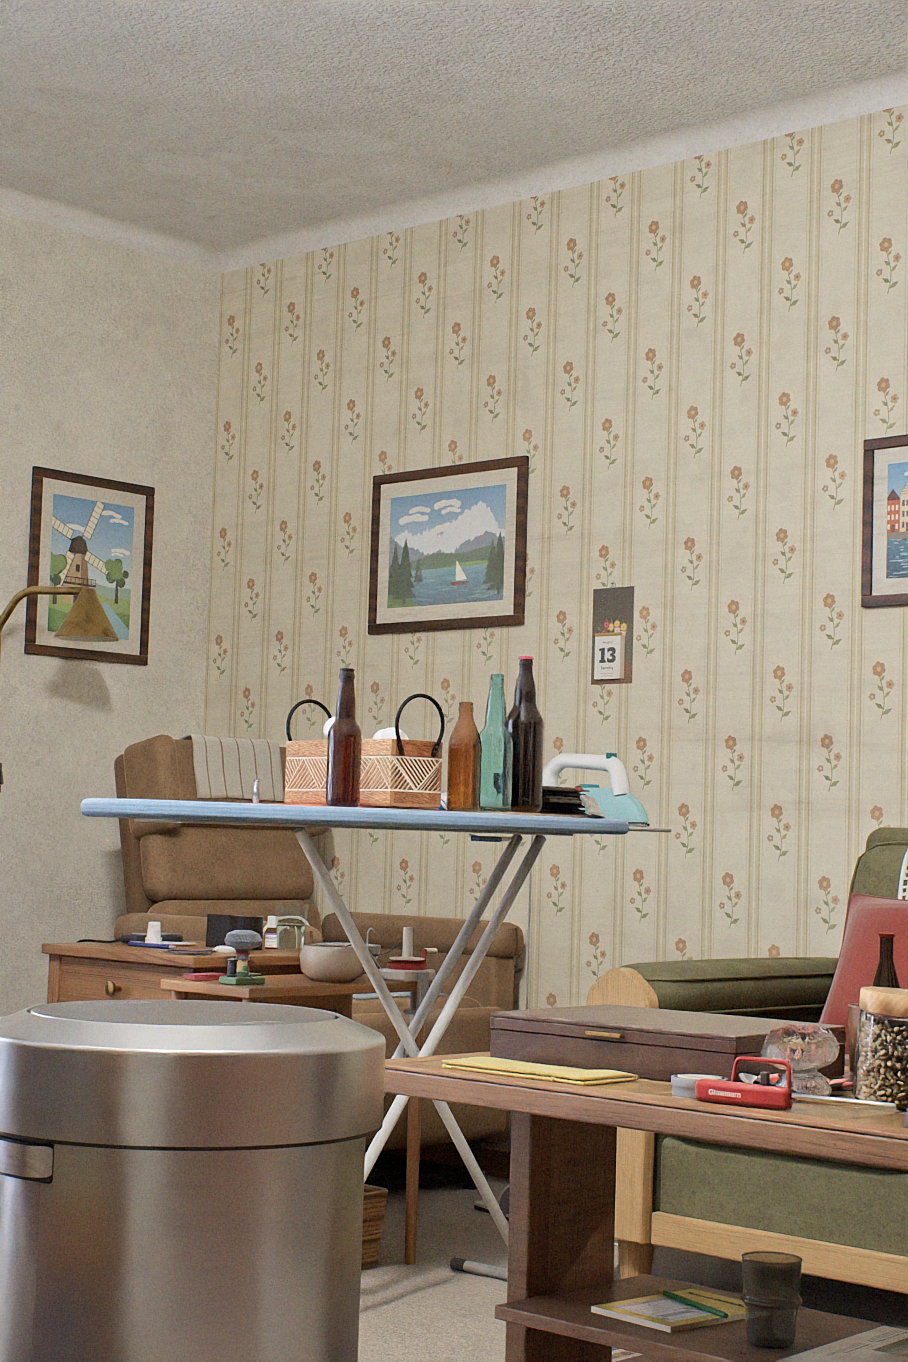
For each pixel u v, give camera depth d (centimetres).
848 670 476.9
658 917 508.1
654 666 514.7
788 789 485.5
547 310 547.6
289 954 435.1
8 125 528.0
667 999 405.8
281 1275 201.6
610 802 418.7
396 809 359.3
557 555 538.8
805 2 436.6
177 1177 198.2
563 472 539.6
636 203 529.9
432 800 369.1
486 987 523.0
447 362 570.9
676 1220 394.6
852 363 482.5
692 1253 443.5
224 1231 198.9
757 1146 254.6
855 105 486.8
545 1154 307.1
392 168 551.9
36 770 585.0
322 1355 205.3
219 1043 199.8
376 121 516.2
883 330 477.6
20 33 466.9
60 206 593.0
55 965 448.4
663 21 448.7
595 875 522.3
